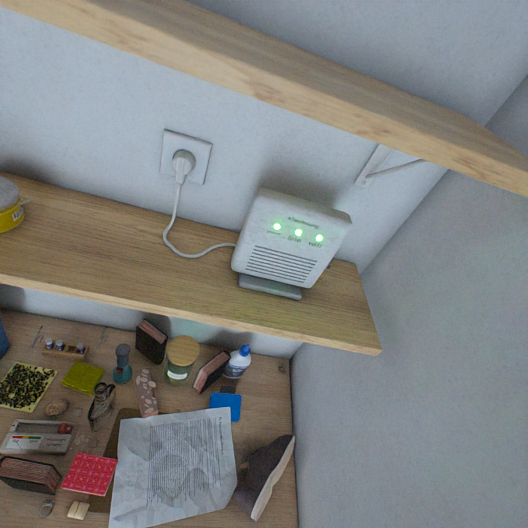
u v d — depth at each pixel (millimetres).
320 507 637
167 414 769
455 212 480
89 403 736
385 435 509
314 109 248
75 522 590
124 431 716
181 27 245
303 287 571
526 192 299
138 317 853
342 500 575
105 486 624
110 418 728
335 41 396
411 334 508
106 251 483
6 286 767
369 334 539
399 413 491
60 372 764
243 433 799
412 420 463
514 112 422
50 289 421
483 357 381
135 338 887
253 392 886
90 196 561
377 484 500
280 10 375
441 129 298
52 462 640
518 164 297
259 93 241
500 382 354
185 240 559
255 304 504
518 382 336
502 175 286
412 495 431
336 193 557
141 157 515
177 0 345
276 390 913
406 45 397
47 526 575
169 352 739
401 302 550
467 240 446
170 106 456
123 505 625
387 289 598
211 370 768
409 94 418
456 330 427
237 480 721
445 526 375
